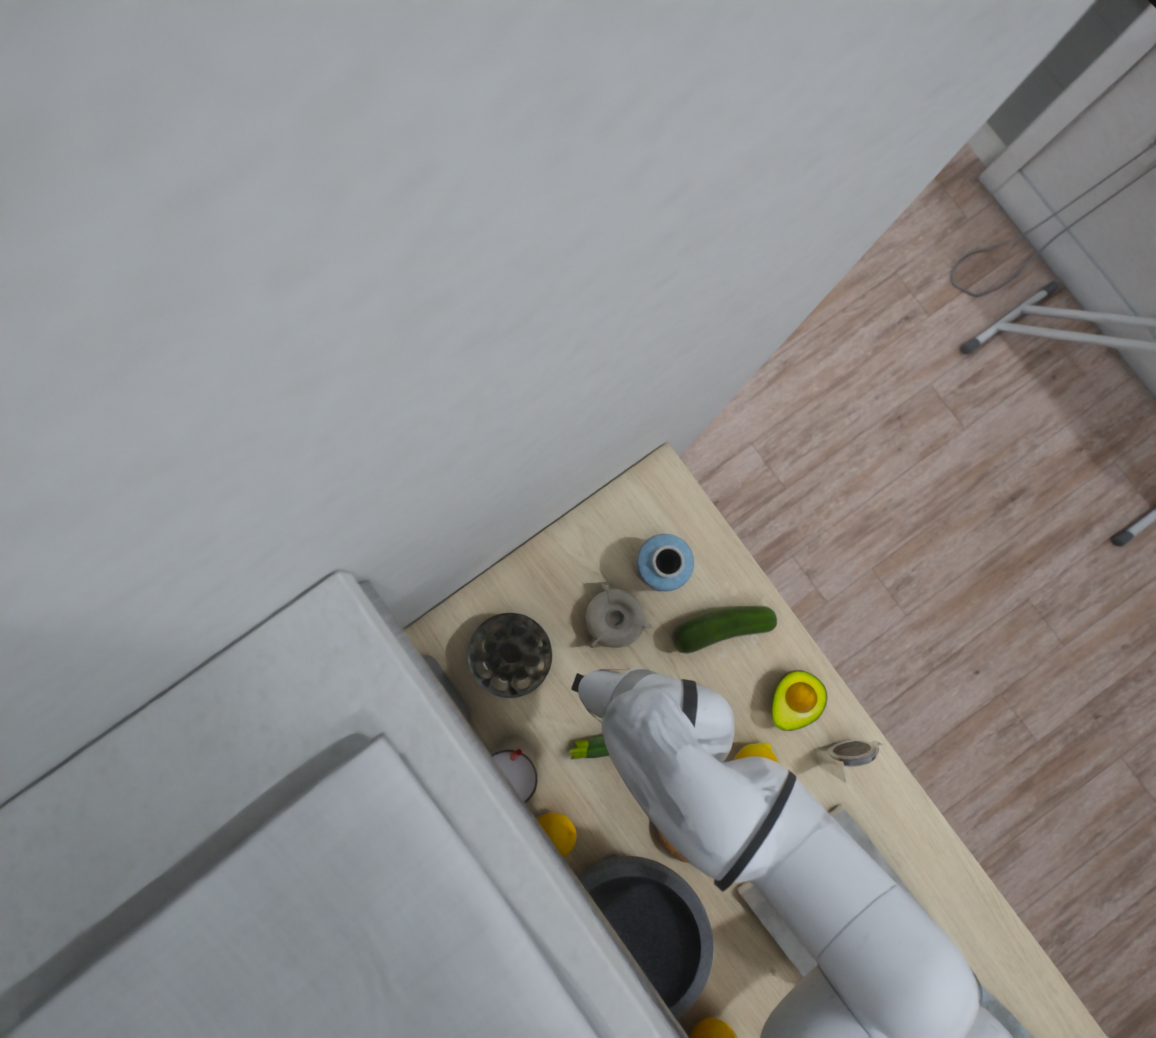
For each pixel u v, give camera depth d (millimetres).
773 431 1755
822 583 1724
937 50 220
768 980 770
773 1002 768
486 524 504
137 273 94
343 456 204
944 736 1695
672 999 693
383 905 288
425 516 349
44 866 308
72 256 86
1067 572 1731
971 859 783
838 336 1778
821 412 1760
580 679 624
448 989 283
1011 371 1773
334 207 108
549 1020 275
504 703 793
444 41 93
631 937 740
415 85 96
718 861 396
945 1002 333
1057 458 1755
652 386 434
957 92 279
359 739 314
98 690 254
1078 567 1732
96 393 111
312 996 289
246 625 310
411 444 235
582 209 161
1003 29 244
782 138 202
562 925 308
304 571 292
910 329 1781
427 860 285
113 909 307
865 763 731
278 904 289
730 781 415
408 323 157
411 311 153
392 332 156
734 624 760
